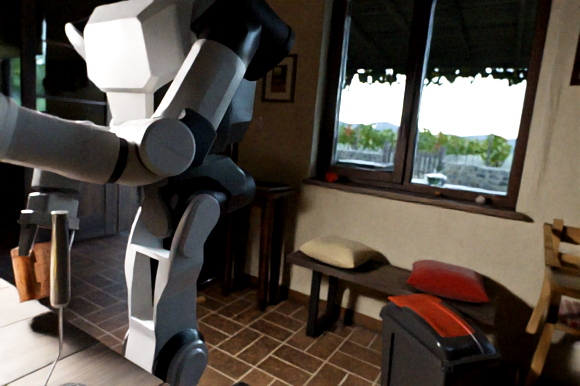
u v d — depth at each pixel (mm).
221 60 546
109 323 2086
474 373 1298
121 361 626
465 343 1325
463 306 1674
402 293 1800
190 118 506
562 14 1622
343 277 1962
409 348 1450
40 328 700
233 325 2177
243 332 2112
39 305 782
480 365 1274
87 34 697
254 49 597
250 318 2274
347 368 1868
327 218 2377
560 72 1683
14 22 4331
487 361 1284
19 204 3922
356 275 1934
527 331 1684
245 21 570
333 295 2308
